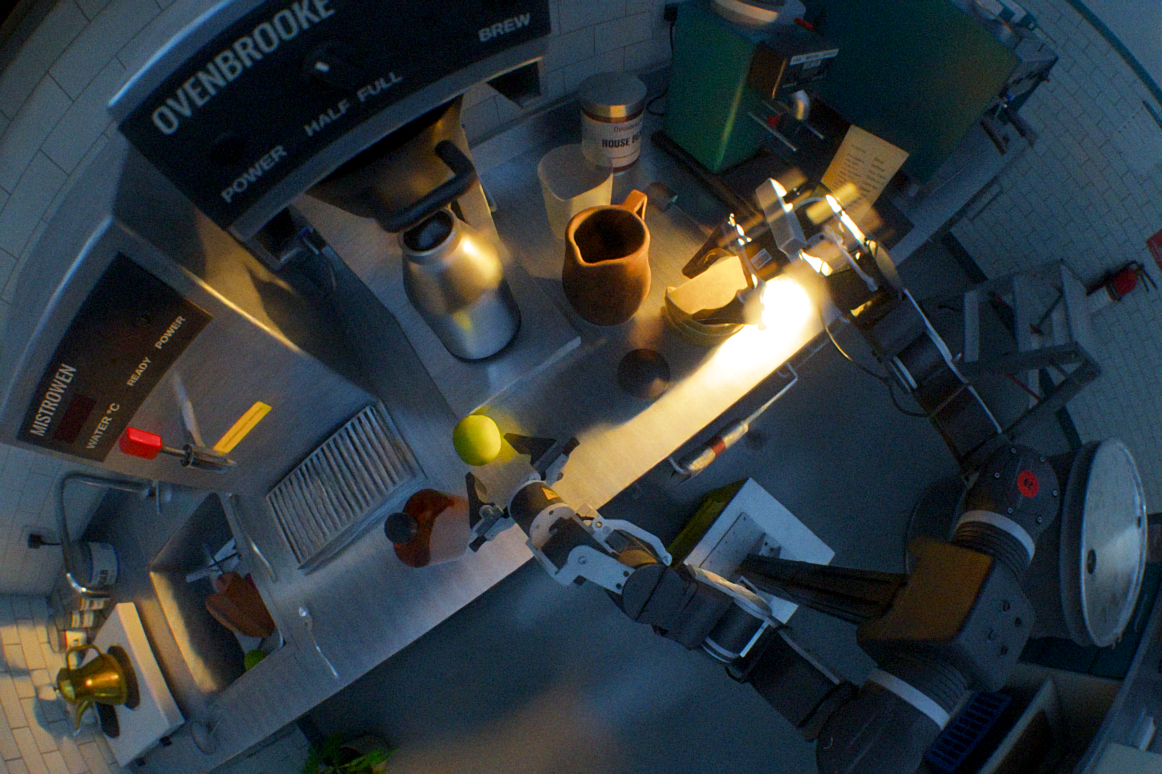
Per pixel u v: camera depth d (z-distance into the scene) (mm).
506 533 609
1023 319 1080
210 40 74
